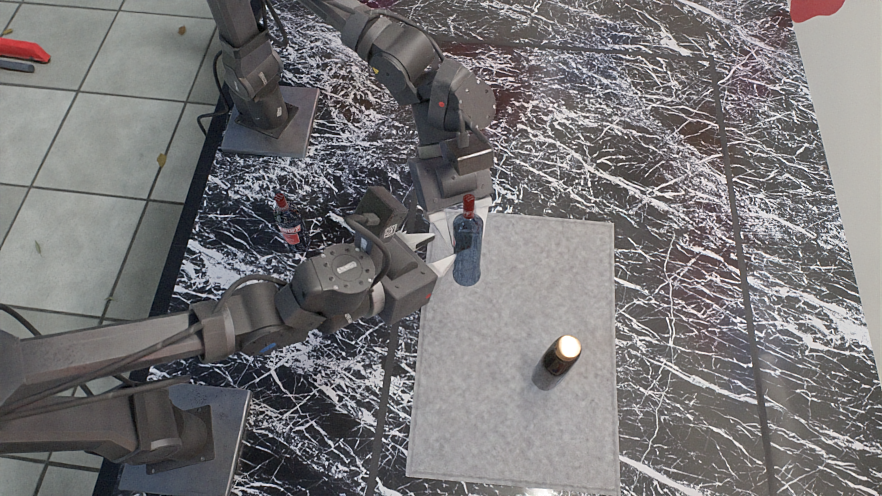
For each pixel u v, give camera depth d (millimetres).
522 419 856
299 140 1059
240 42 879
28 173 1931
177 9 2266
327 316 604
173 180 1922
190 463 812
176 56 2159
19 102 2064
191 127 2017
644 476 826
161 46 2181
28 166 1943
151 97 2076
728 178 1046
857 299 945
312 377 885
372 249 592
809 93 1134
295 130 1069
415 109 721
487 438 844
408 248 690
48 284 1757
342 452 838
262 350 594
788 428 855
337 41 1186
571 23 1211
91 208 1873
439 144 718
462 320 922
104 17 2248
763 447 843
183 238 991
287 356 899
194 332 530
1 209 1872
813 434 851
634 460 835
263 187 1032
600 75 1150
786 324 926
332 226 999
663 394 877
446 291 943
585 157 1064
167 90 2088
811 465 832
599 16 1221
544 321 922
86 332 504
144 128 2016
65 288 1751
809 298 946
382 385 880
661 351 906
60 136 2000
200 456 817
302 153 1047
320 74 1147
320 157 1061
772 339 915
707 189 1036
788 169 1056
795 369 894
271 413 861
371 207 574
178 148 1978
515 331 915
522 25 1208
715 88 1137
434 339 908
